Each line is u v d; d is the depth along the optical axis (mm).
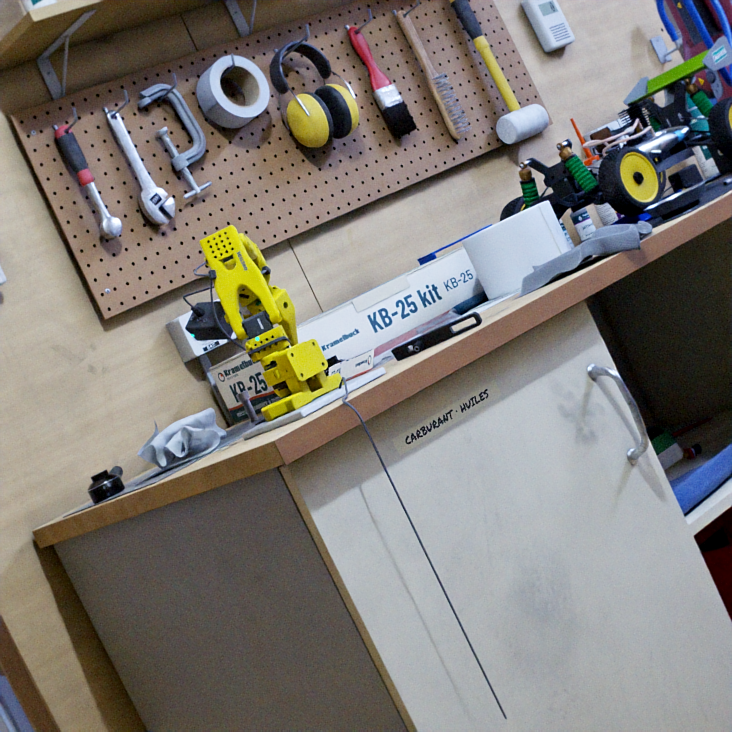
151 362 2548
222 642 2095
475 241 2496
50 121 2516
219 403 2600
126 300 2522
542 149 3176
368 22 2874
